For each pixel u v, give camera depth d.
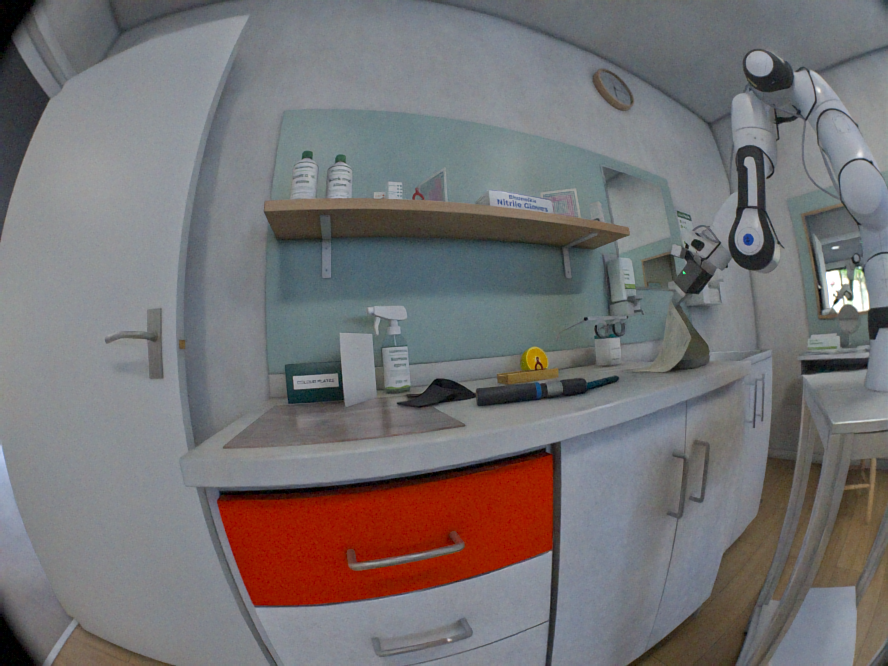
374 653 0.316
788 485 1.151
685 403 0.545
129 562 0.409
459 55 1.042
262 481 0.284
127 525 0.431
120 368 0.476
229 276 0.749
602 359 1.013
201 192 0.716
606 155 1.263
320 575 0.310
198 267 0.715
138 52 0.435
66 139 0.359
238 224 0.761
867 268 0.265
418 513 0.359
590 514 0.449
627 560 0.480
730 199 0.530
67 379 0.403
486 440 0.374
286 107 0.811
